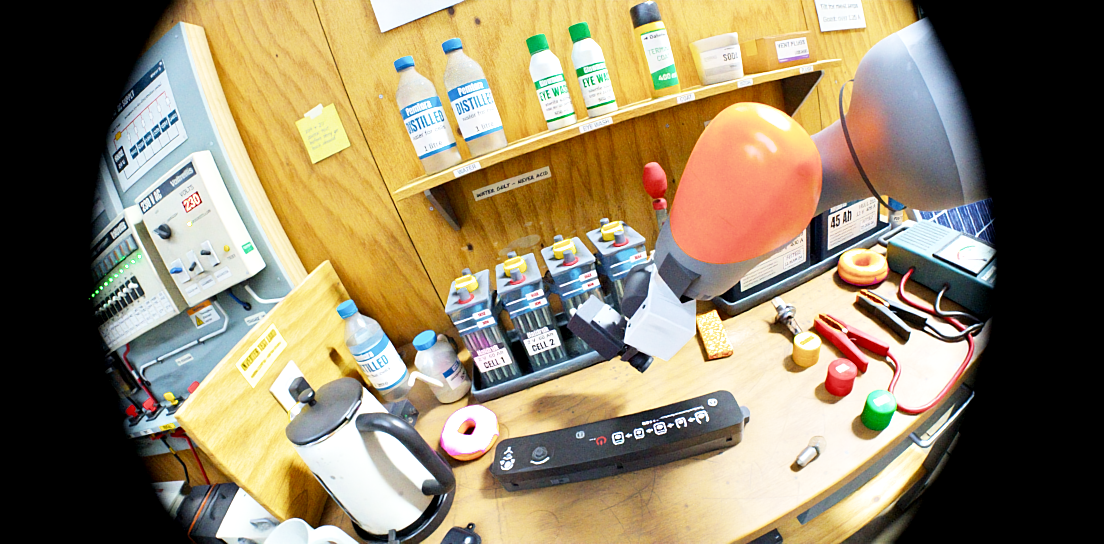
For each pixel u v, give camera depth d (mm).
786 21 754
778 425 399
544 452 443
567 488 431
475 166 635
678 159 858
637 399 533
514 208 846
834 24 763
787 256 619
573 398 580
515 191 832
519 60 726
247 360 464
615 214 888
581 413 545
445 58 702
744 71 762
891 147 171
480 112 642
